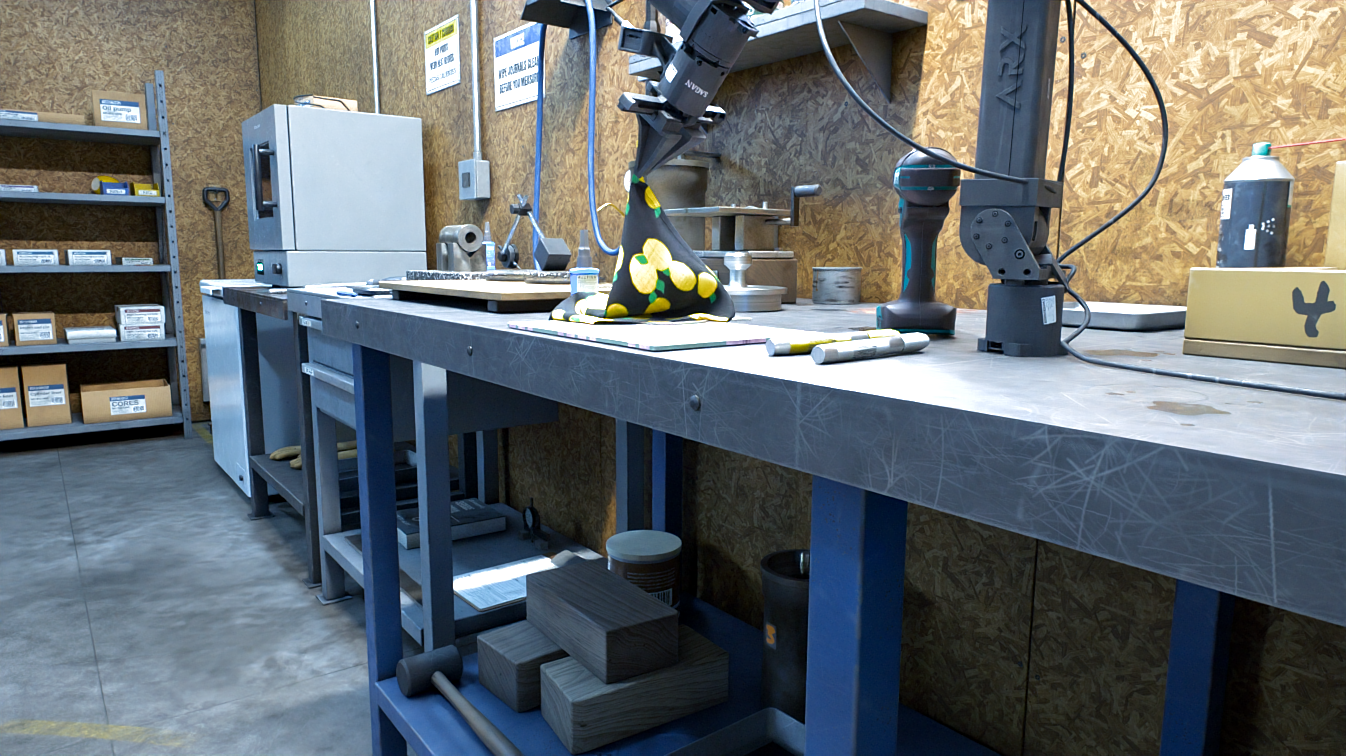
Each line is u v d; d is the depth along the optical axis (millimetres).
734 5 868
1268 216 923
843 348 661
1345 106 934
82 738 1731
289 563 2704
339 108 2947
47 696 1892
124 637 2182
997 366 648
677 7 865
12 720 1795
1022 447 440
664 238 992
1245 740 1067
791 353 708
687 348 755
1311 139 961
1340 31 932
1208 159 1045
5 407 4094
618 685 1342
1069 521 424
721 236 1435
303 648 2128
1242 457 360
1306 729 1013
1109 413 459
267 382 3254
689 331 857
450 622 1770
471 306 1304
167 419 4398
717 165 1772
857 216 1489
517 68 2418
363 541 1524
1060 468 425
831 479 549
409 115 3103
